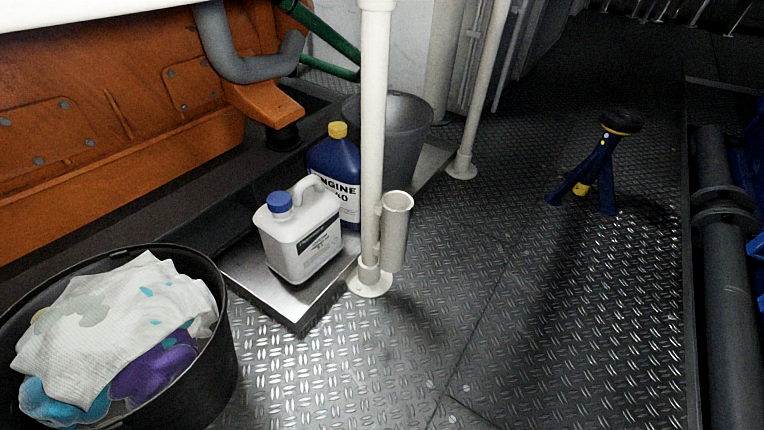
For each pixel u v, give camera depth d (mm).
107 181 849
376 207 679
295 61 935
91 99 716
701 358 1165
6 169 648
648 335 823
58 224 810
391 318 813
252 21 965
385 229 683
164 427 510
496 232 1043
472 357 756
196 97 892
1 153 634
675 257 1015
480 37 1322
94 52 709
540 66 2118
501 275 934
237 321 781
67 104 676
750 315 837
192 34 849
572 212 1133
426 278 903
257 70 801
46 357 421
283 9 844
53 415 416
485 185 1209
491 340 788
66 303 468
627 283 933
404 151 1011
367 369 723
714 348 808
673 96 1897
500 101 1716
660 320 855
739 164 1533
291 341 756
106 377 430
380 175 638
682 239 1067
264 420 642
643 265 984
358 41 1638
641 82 2024
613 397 714
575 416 682
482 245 1001
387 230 680
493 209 1119
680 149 1480
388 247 713
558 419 676
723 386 738
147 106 810
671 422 688
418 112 1125
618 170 1333
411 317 818
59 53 671
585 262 978
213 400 585
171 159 968
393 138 958
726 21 3069
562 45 2458
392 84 1677
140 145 842
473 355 759
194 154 1027
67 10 196
